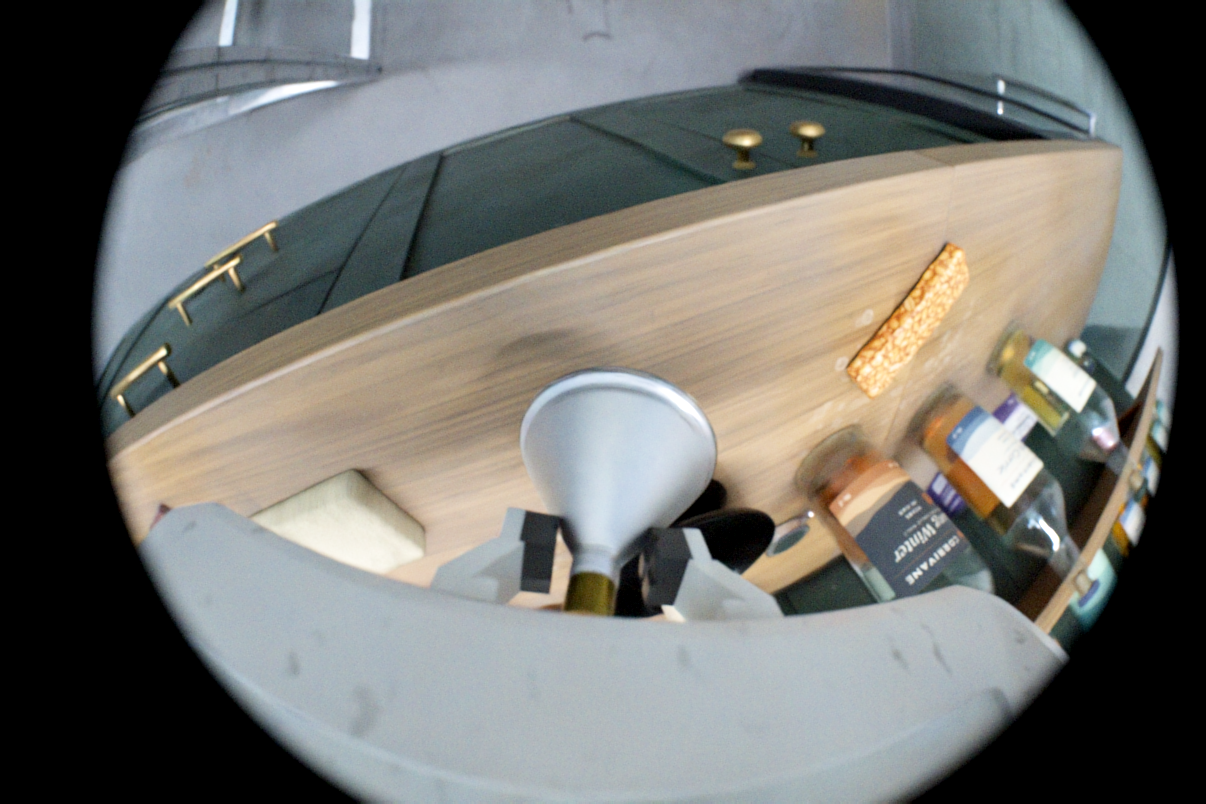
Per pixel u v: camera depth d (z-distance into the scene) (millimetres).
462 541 229
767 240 189
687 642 63
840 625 68
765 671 56
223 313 331
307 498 162
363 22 567
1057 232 333
